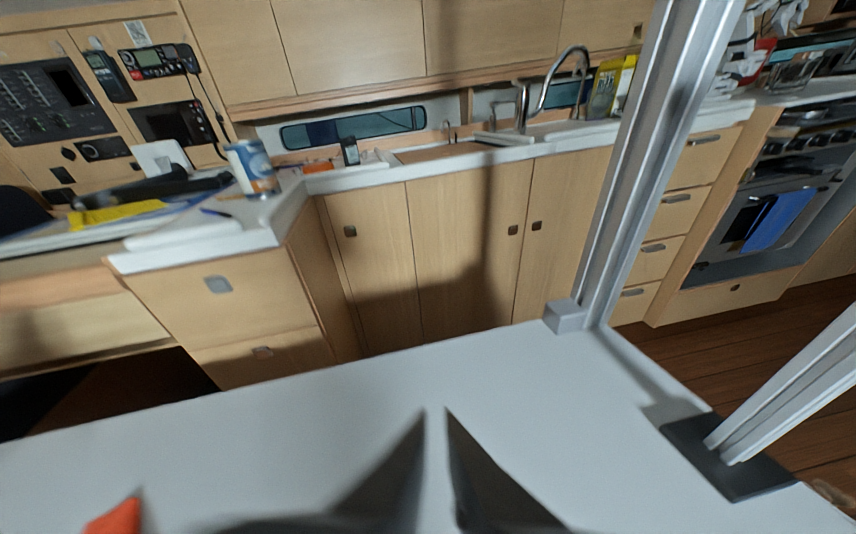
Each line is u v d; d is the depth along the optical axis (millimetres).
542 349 354
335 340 592
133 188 715
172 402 942
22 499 280
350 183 645
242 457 287
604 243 306
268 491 257
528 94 708
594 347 346
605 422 269
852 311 145
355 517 50
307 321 482
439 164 655
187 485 270
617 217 283
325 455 277
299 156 946
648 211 277
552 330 376
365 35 873
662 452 242
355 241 732
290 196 495
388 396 325
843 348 153
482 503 58
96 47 867
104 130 984
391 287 837
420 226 739
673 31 211
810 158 911
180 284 403
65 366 504
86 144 994
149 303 412
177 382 978
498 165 683
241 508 248
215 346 481
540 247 848
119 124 984
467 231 773
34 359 438
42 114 933
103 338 437
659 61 223
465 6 874
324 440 291
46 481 293
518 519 54
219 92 892
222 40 825
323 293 567
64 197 1043
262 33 831
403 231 739
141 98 955
